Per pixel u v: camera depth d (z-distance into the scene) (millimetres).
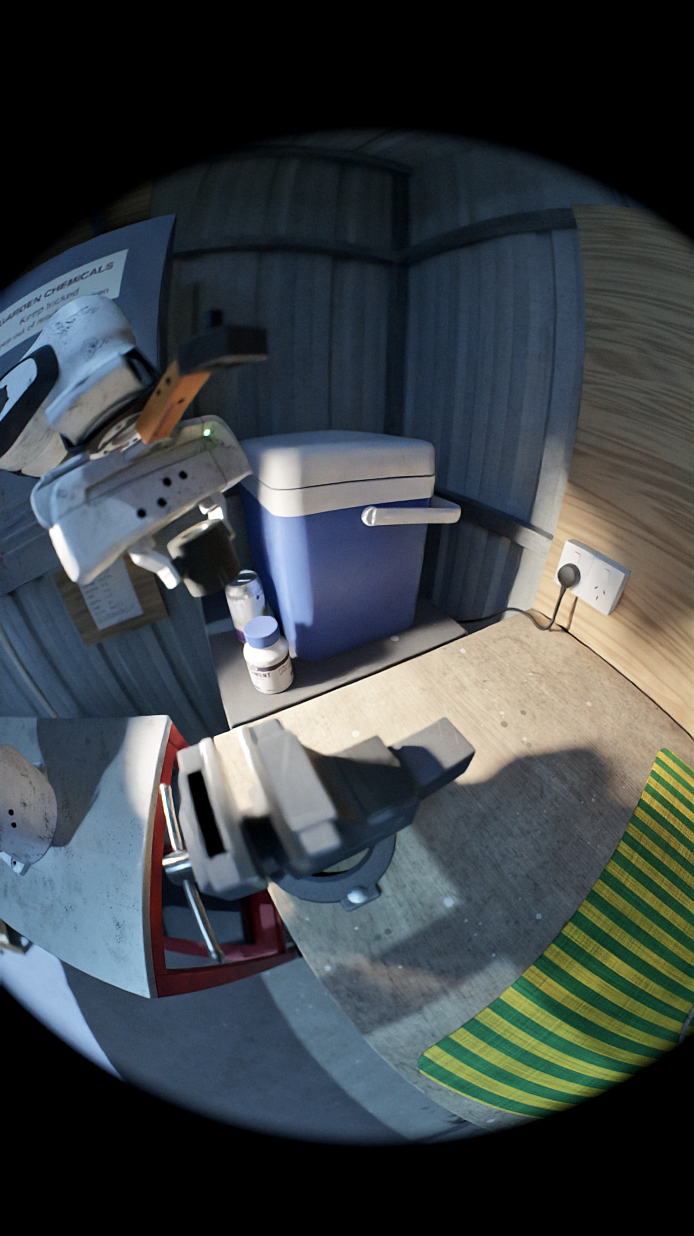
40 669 608
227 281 353
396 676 442
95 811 249
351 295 511
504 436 552
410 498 440
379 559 480
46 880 147
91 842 217
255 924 595
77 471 130
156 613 743
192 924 494
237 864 131
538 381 431
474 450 634
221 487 248
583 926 171
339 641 538
